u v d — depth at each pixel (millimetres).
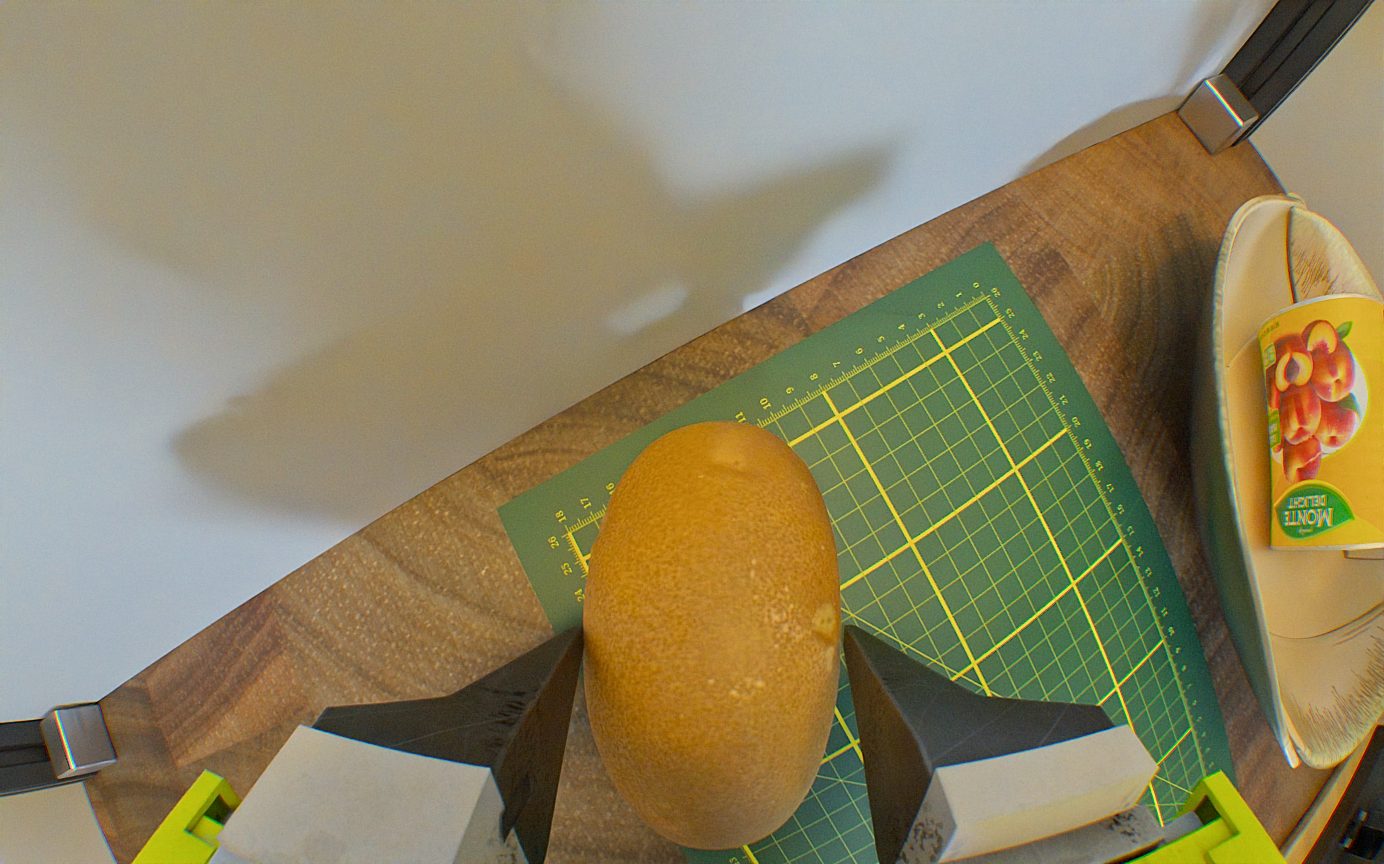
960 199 201
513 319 128
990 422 184
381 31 50
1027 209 207
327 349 97
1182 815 56
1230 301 164
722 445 140
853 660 118
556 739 103
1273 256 154
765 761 108
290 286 77
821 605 125
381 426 136
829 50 92
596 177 98
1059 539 173
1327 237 133
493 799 69
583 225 110
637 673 115
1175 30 128
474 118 71
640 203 112
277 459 118
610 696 118
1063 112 163
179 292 62
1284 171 199
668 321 175
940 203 195
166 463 90
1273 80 156
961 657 167
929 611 172
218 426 93
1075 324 194
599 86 78
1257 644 103
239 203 58
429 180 77
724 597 117
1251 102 180
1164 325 191
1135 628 162
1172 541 171
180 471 96
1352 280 132
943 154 156
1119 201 206
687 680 112
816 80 99
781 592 120
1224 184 208
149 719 175
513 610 182
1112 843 52
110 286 51
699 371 198
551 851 161
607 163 96
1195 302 193
